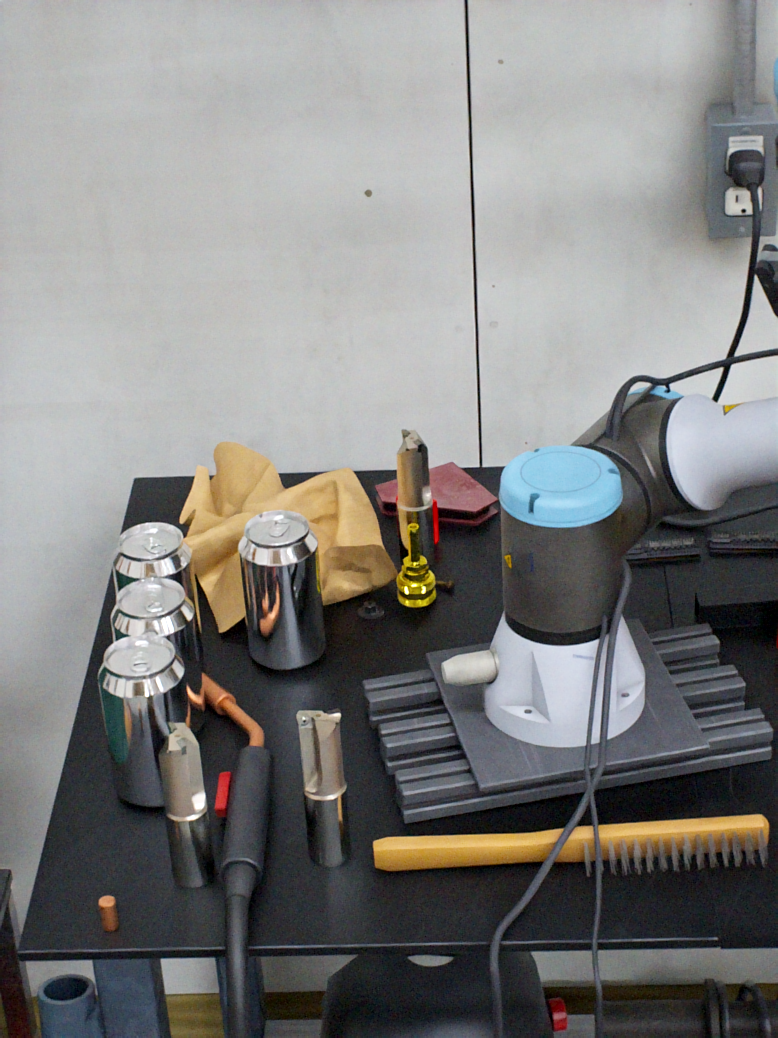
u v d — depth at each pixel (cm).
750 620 185.6
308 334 209.0
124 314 208.4
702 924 154.9
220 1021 256.7
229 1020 152.0
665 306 206.4
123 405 213.6
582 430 213.6
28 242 204.8
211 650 187.1
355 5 192.0
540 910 157.1
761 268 165.1
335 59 194.6
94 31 193.9
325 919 157.4
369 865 162.2
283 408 213.3
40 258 205.6
